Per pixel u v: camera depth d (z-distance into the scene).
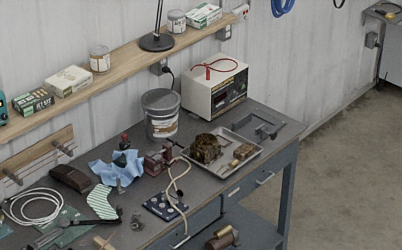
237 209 4.360
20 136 3.233
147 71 3.708
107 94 3.555
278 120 3.779
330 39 4.980
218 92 3.725
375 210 4.615
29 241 3.068
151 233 3.120
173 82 3.642
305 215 4.584
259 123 3.757
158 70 3.646
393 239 4.397
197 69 3.795
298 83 4.909
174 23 3.498
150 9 3.538
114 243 3.068
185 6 3.723
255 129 3.627
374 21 5.412
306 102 5.072
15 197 3.293
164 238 3.179
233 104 3.872
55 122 3.338
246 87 3.900
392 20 5.044
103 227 3.147
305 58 4.847
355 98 5.639
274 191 4.772
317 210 4.621
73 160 3.521
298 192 4.763
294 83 4.866
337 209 4.627
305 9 4.602
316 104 5.227
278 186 4.812
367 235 4.430
